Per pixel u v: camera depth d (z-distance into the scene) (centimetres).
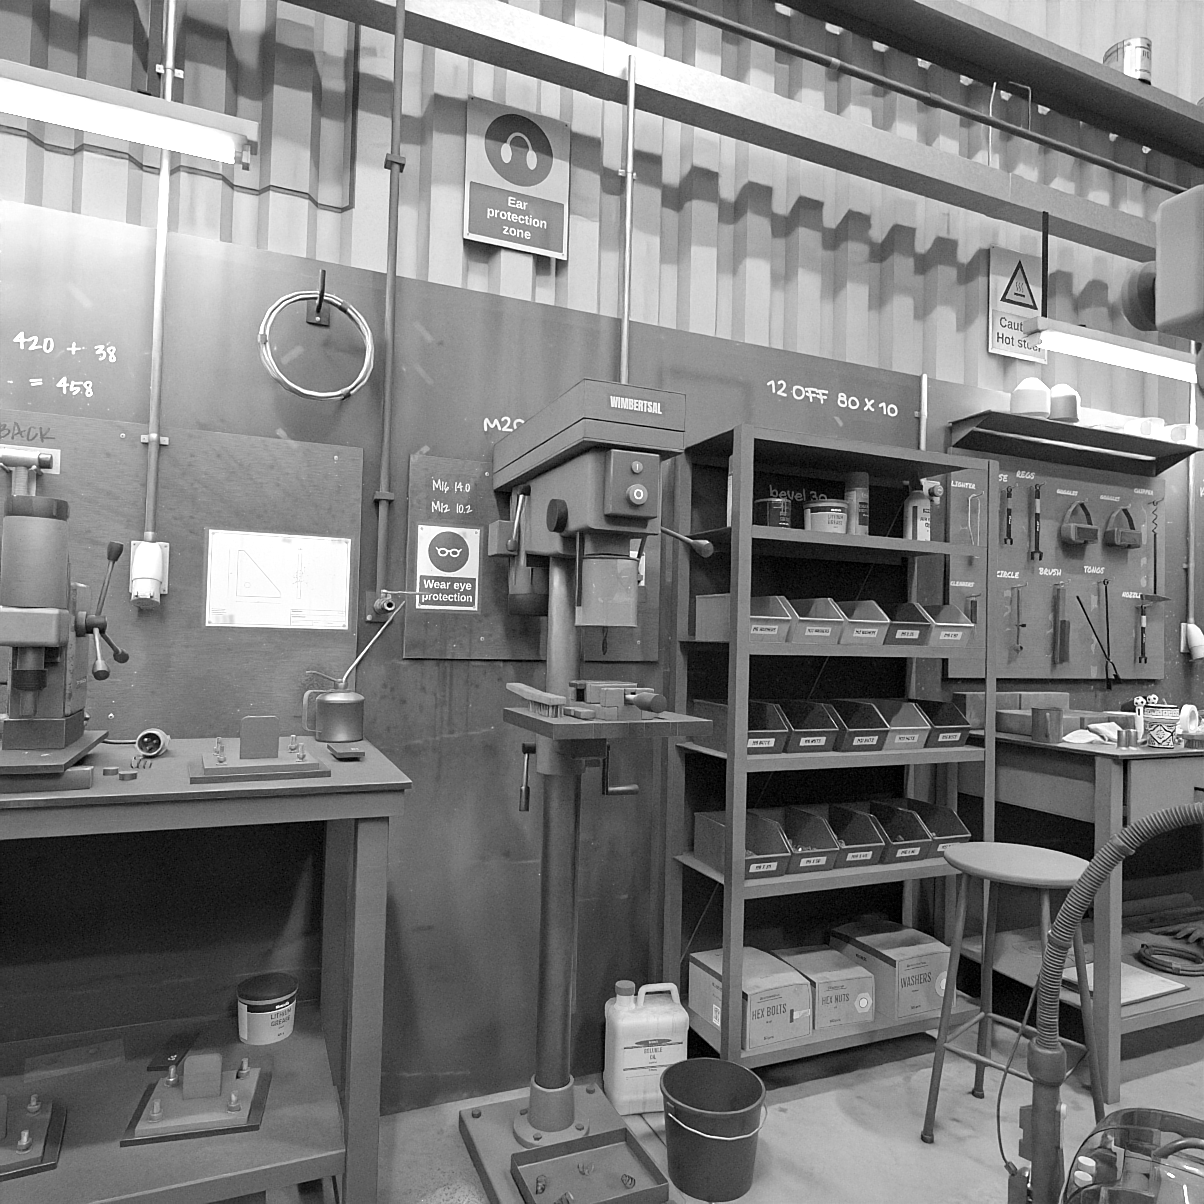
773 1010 202.2
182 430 179.1
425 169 225.1
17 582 123.6
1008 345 306.8
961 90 306.0
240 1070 151.1
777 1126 195.4
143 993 176.2
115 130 164.4
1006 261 307.0
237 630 182.9
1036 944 261.1
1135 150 338.2
